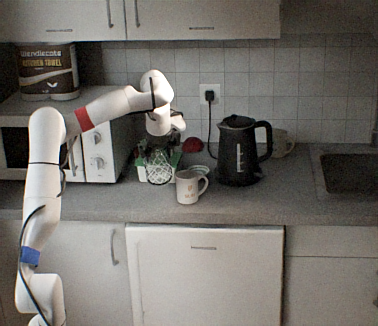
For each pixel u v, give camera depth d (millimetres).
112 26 2113
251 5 2055
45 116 1578
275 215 2055
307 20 2391
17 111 2258
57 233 2222
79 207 2148
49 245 2247
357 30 2387
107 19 2124
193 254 2152
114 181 2277
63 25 2149
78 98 2366
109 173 2265
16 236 2246
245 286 2185
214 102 2549
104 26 2136
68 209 2138
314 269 2174
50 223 1519
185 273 2188
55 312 1472
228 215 2074
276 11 2054
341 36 2392
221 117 2583
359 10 2355
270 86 2505
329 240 2119
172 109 1825
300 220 2053
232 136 2195
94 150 2235
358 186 2516
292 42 2422
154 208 2122
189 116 2595
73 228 2206
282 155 2458
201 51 2475
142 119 2623
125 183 2305
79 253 2248
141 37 2138
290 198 2150
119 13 2111
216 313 2247
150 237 2141
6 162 2308
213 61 2487
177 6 2081
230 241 2115
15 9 2142
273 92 2515
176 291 2225
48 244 2246
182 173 2165
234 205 2120
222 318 2254
